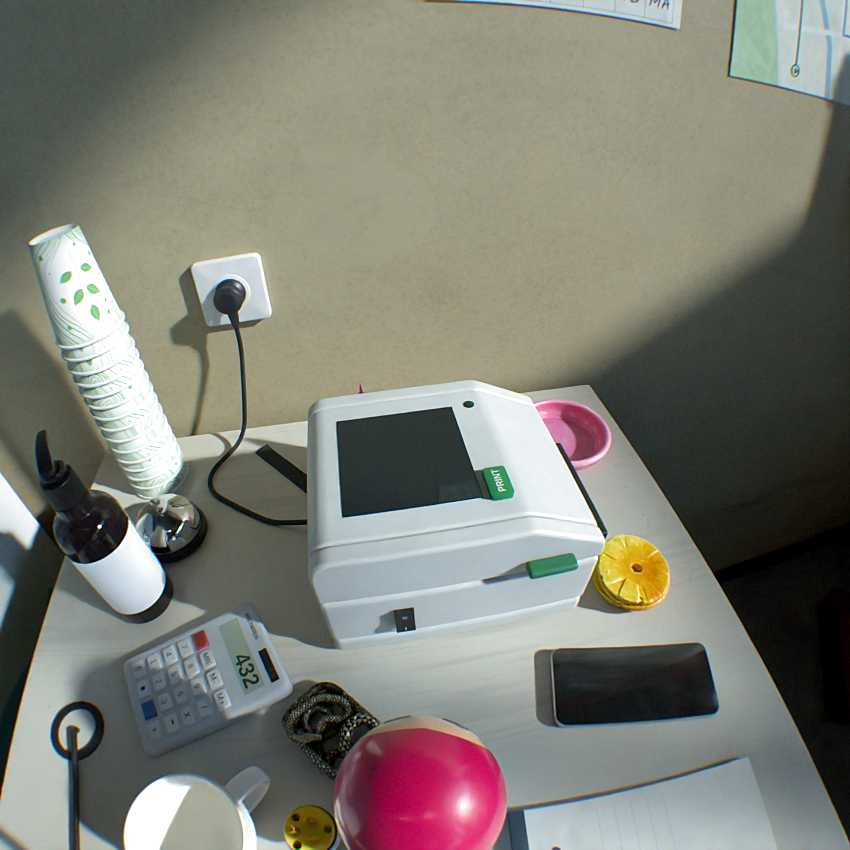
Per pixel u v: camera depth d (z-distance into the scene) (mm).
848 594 1153
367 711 362
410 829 161
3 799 279
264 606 455
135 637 423
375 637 401
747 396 820
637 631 410
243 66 406
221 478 594
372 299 598
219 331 591
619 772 314
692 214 574
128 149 434
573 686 369
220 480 591
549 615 433
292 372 647
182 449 639
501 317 641
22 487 699
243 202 497
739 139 508
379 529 342
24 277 492
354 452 403
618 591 420
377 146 481
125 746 338
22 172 417
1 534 595
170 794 285
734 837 248
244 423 622
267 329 601
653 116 486
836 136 504
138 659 392
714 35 421
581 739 340
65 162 425
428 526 342
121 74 384
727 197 561
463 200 533
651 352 716
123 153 435
